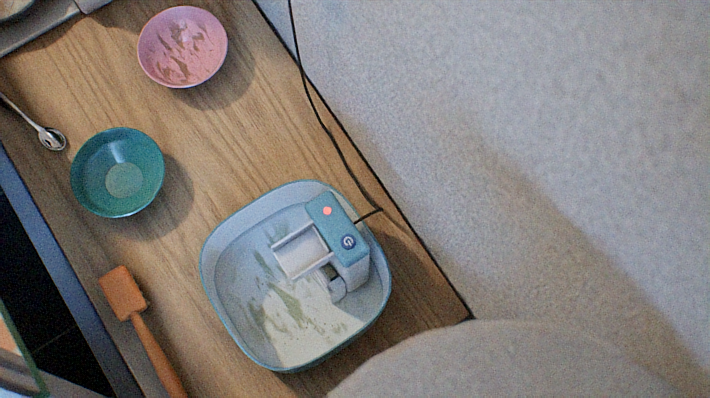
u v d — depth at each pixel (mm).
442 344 600
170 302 1157
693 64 433
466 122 775
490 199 834
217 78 1254
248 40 1272
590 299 742
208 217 1192
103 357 1418
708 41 412
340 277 1085
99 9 1288
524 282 883
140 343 1141
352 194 1202
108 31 1277
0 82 1253
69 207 1197
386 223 1189
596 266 690
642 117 504
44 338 1645
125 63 1262
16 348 832
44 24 1265
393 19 798
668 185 520
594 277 706
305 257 1032
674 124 478
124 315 1114
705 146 463
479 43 654
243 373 1129
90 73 1257
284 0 1138
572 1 502
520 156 706
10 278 1679
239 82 1252
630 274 640
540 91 606
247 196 1201
